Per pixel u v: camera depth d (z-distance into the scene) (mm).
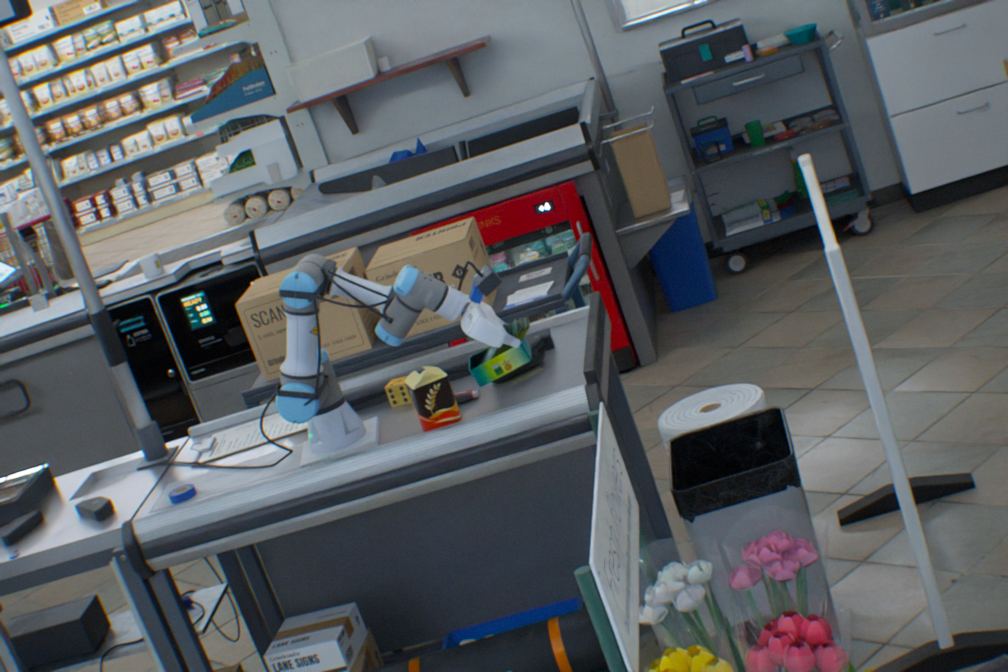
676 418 4391
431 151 7099
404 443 3645
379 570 4431
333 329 4459
